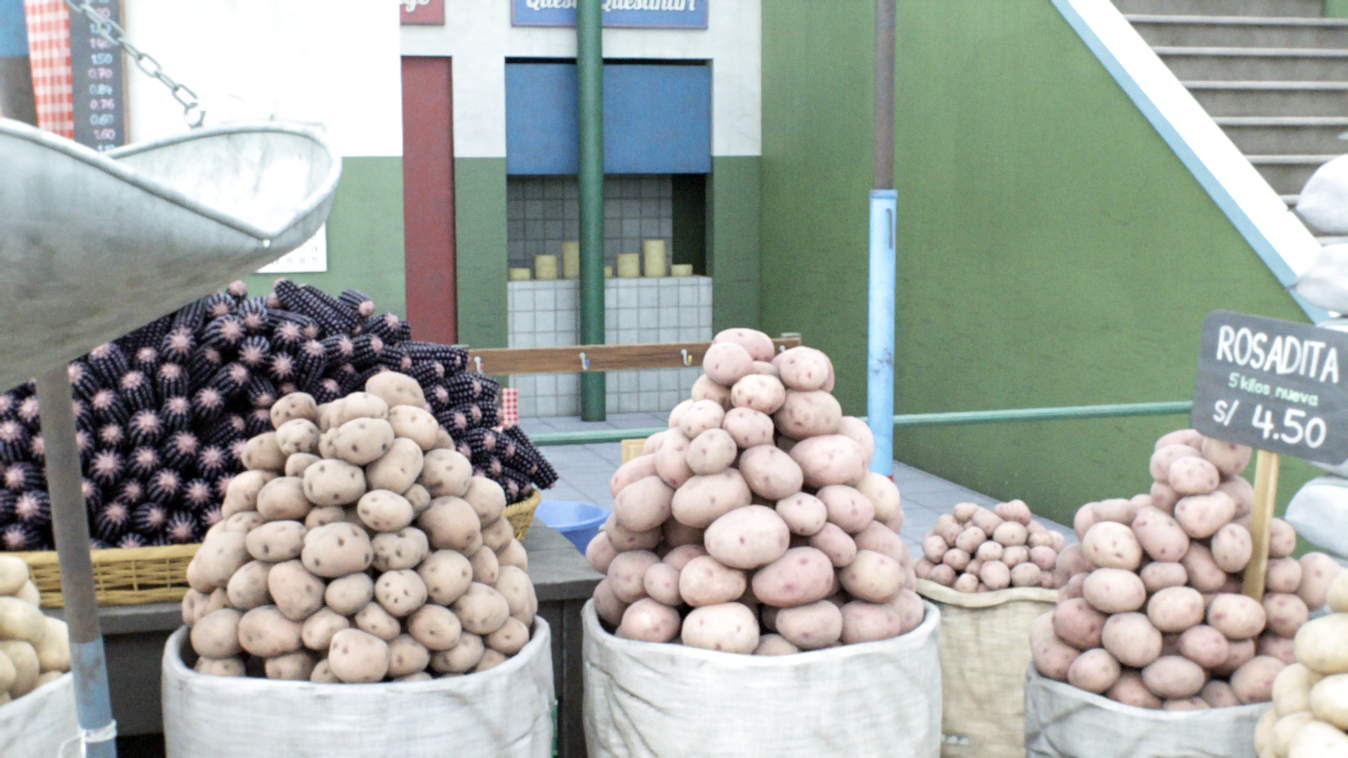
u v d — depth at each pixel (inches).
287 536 82.72
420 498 85.59
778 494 89.35
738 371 92.00
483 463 109.89
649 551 94.02
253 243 40.70
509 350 194.13
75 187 37.15
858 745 89.07
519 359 194.55
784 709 87.22
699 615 88.51
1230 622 100.46
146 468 99.88
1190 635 100.46
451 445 91.14
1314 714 87.40
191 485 100.19
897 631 90.81
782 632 89.03
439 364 109.53
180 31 184.89
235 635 83.20
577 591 105.20
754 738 87.36
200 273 40.83
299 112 189.14
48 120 68.59
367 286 193.11
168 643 88.30
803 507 89.21
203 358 102.25
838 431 94.67
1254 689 100.61
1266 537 101.87
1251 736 99.05
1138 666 101.03
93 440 99.66
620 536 93.23
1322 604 103.73
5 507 98.50
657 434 96.92
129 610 98.46
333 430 86.18
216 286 43.11
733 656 87.17
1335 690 85.80
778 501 89.97
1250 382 101.30
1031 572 194.33
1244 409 101.77
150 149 49.81
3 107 66.37
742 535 87.70
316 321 107.65
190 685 83.37
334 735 80.78
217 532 89.95
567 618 105.82
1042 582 195.89
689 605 96.66
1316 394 98.52
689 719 87.69
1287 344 99.41
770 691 87.13
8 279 38.66
